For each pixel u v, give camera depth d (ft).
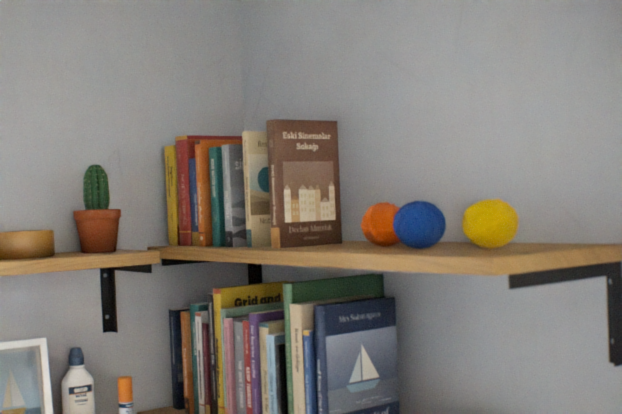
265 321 4.711
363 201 5.015
